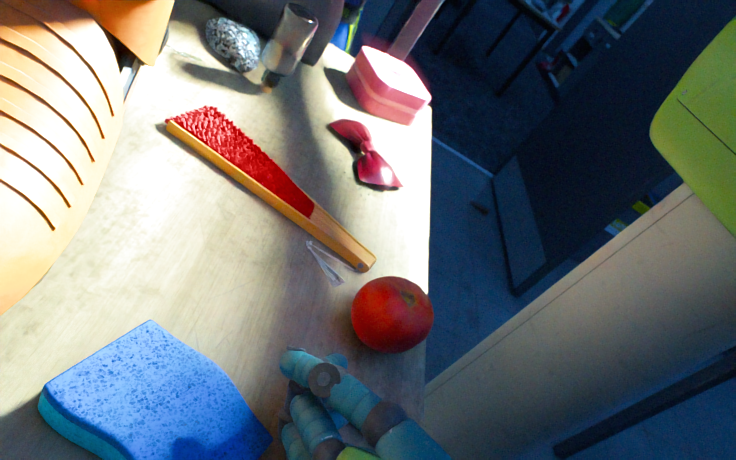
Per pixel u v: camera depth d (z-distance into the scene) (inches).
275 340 13.61
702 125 15.80
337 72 28.21
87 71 9.69
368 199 20.99
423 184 24.67
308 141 21.49
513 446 23.24
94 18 9.82
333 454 8.37
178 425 9.67
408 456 7.98
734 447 94.84
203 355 10.98
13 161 8.52
